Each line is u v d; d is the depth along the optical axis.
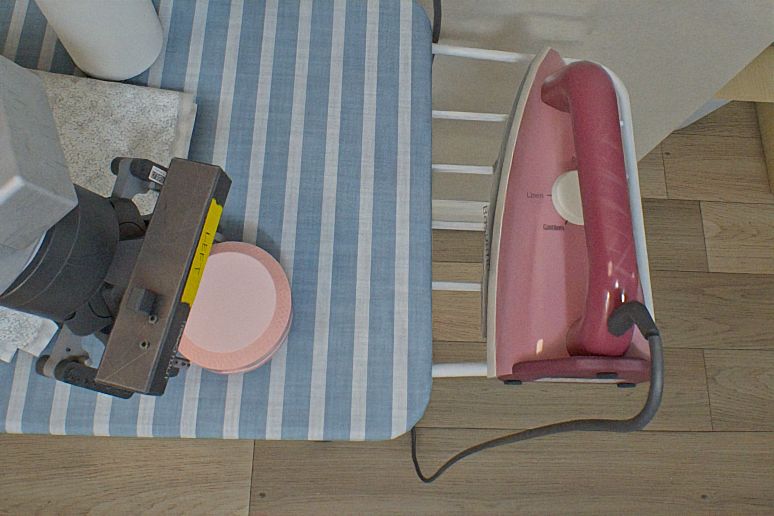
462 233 1.509
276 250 0.581
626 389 1.428
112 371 0.384
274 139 0.615
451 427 1.369
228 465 1.306
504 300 0.547
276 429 0.534
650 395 0.405
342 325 0.565
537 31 0.824
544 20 0.803
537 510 1.331
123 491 1.273
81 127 0.567
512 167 0.599
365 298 0.574
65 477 1.271
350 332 0.563
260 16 0.657
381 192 0.608
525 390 1.407
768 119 1.642
